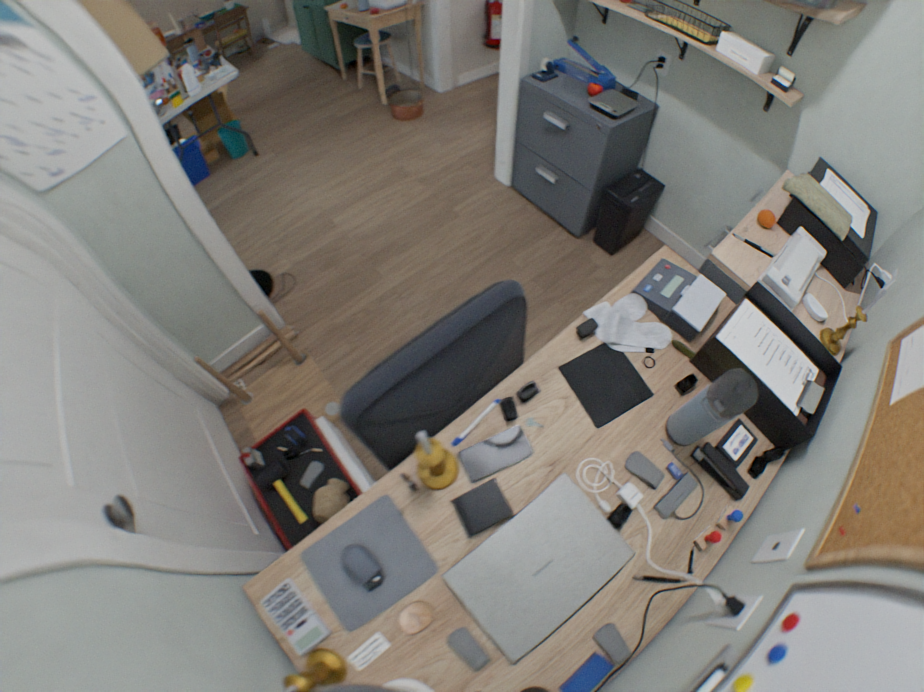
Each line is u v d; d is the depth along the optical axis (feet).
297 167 7.819
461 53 8.652
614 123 4.826
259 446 4.138
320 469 4.021
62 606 0.959
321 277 6.404
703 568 2.319
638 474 2.594
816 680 0.845
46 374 1.663
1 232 1.822
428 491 2.582
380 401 2.147
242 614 2.170
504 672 2.049
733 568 2.171
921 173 2.658
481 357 2.547
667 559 2.363
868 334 2.621
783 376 2.726
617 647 2.063
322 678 1.821
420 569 2.338
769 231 3.536
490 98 9.075
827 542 1.395
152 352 3.818
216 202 7.402
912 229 2.683
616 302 3.292
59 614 0.942
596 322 3.055
